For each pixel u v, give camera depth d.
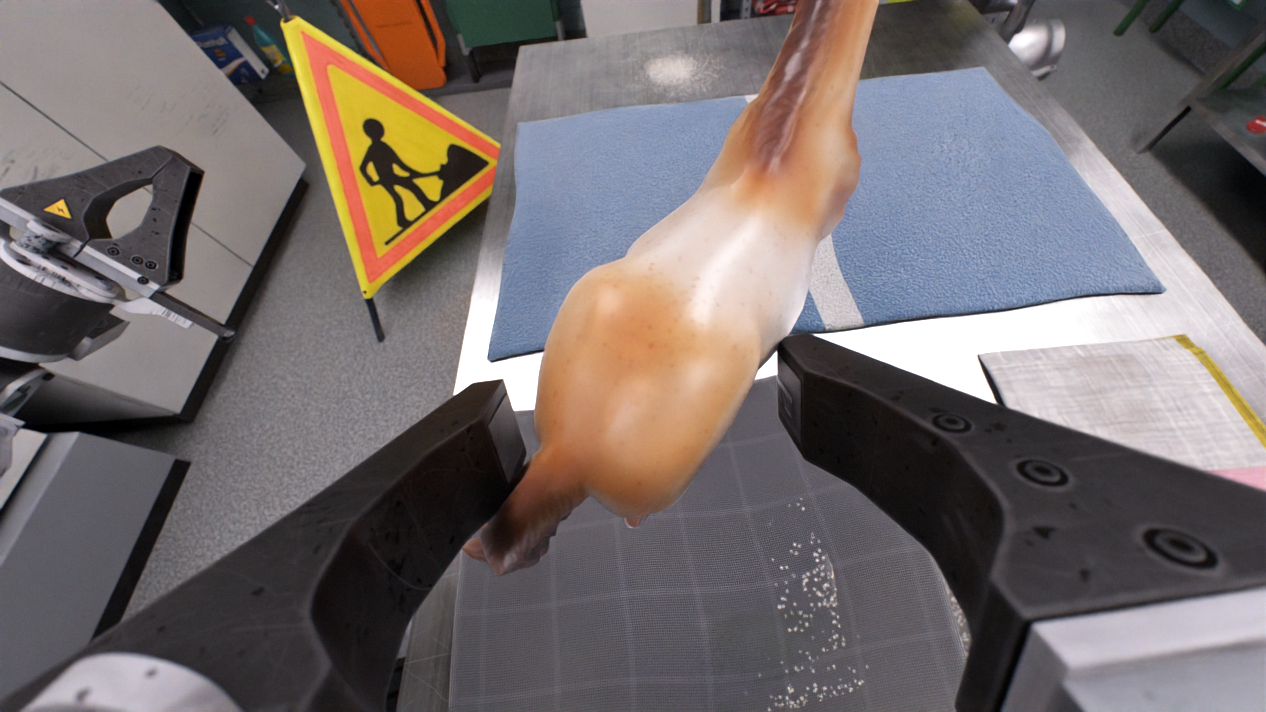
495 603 0.300
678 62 0.610
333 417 1.374
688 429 0.088
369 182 1.324
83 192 0.257
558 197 0.491
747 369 0.091
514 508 0.096
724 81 0.579
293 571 0.061
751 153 0.103
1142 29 2.003
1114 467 0.056
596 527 0.319
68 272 0.255
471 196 1.564
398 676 0.563
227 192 1.524
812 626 0.278
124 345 1.193
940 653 0.265
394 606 0.076
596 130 0.544
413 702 0.277
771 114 0.100
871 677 0.262
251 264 1.597
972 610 0.063
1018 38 1.467
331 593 0.061
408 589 0.079
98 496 1.111
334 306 1.601
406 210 1.424
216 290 1.461
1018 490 0.056
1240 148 1.318
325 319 1.574
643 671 0.274
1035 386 0.332
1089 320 0.365
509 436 0.112
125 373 1.191
